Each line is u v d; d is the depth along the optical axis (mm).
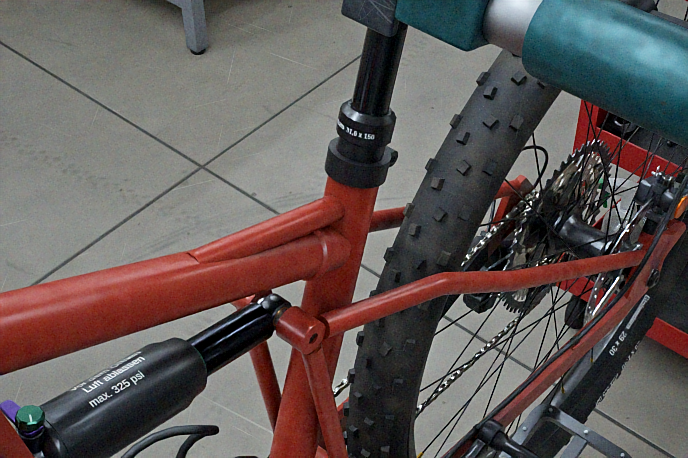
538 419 980
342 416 1031
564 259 1277
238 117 2608
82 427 621
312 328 729
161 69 2745
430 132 2559
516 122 863
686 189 1120
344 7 680
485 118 870
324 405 795
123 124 2595
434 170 885
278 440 860
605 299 1139
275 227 698
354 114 716
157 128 2583
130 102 2653
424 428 1980
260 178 2456
